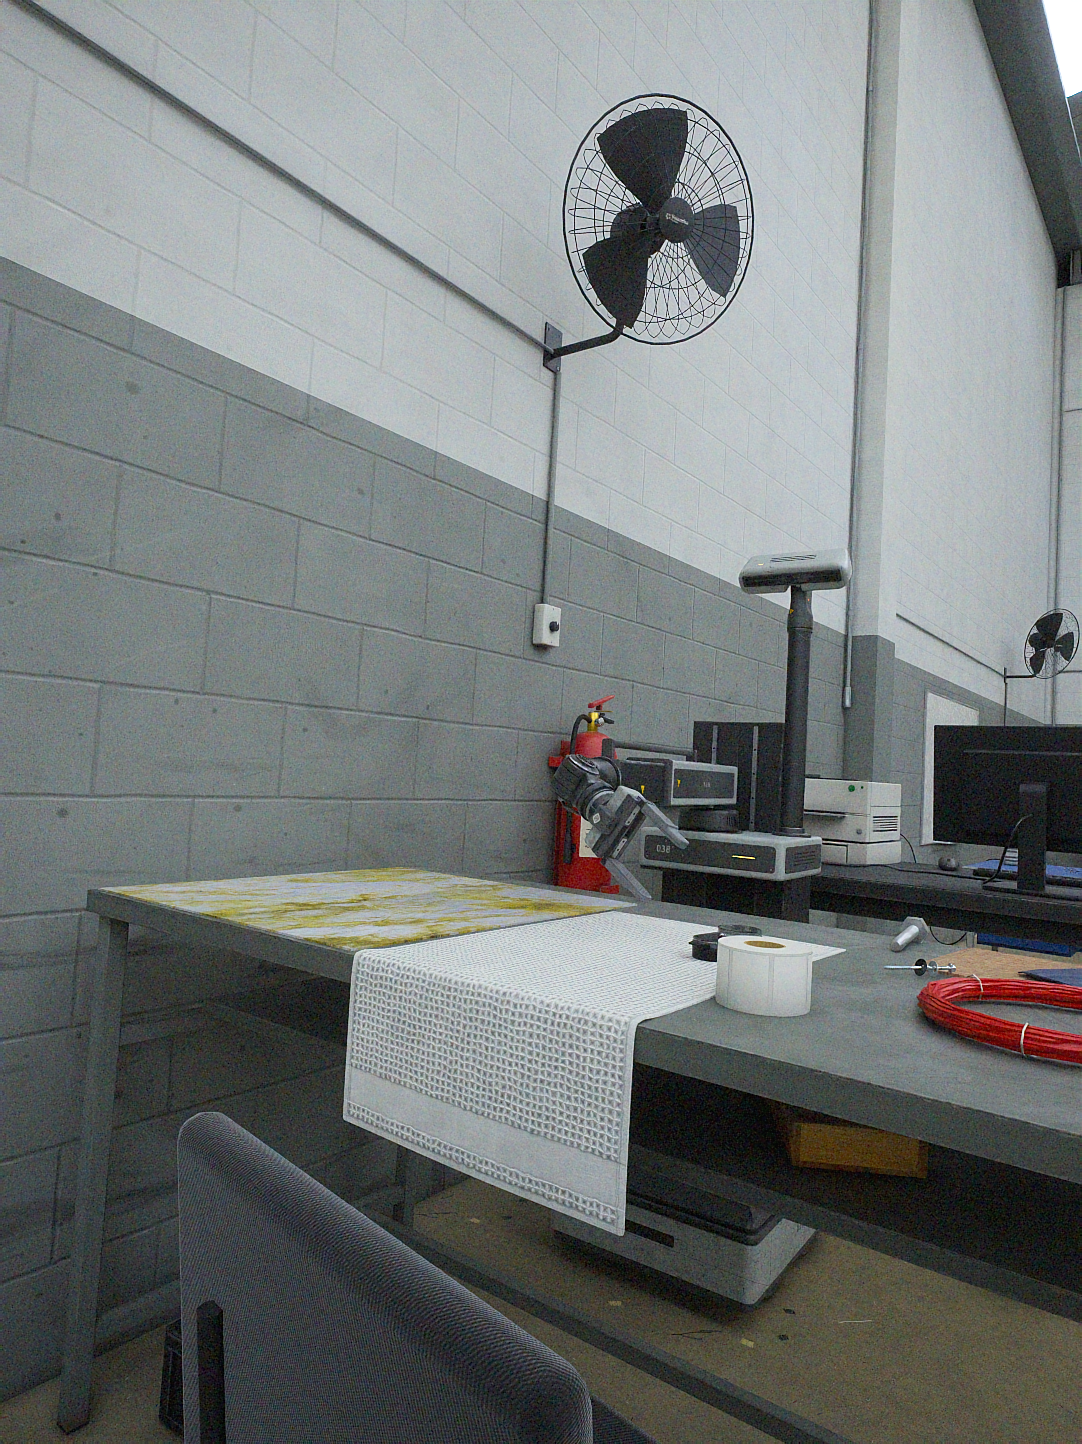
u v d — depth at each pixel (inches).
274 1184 21.63
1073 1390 67.62
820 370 174.40
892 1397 65.67
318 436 79.70
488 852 98.50
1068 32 290.05
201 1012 64.84
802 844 82.69
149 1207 68.07
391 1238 19.35
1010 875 105.58
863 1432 61.93
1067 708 376.54
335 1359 18.98
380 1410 17.78
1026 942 171.89
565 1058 36.74
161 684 68.34
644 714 124.09
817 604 174.58
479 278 96.25
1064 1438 62.48
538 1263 80.74
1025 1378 68.69
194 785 70.60
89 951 64.27
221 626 72.31
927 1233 36.50
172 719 69.08
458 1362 16.08
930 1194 40.06
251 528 74.40
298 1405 20.19
